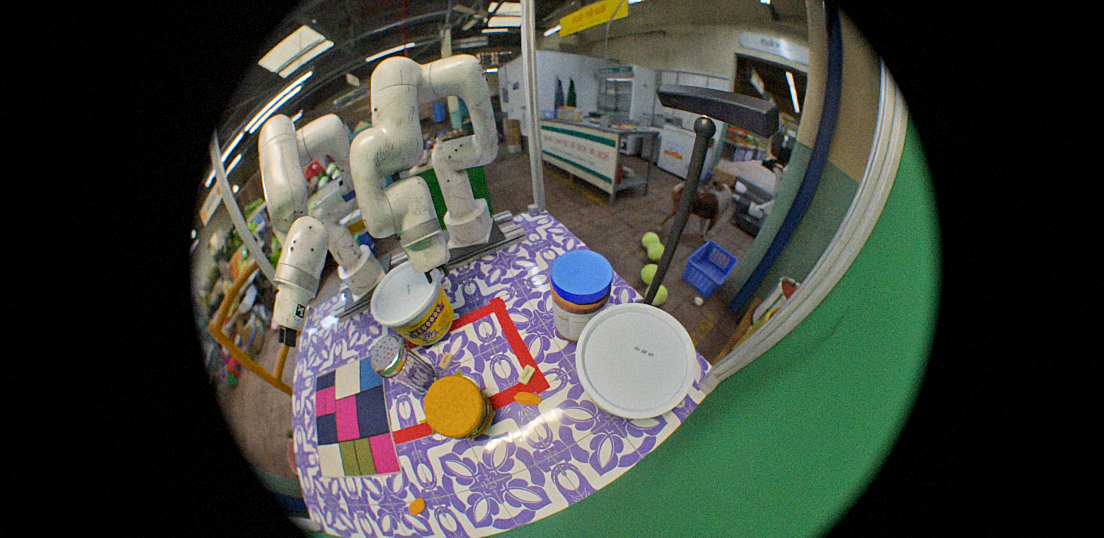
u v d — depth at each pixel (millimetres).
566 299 293
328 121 159
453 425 220
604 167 2172
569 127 2360
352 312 404
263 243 896
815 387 58
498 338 407
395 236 2098
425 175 1396
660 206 2410
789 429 54
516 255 592
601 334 287
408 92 185
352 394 256
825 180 462
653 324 294
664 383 228
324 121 151
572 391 330
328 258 1853
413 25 2267
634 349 268
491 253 597
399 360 231
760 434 79
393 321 281
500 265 564
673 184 2992
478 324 429
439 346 384
